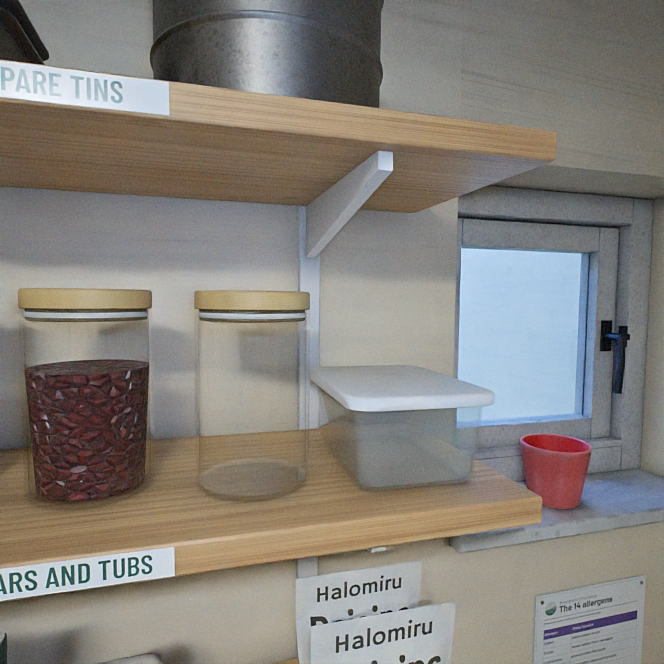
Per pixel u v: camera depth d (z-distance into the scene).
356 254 0.631
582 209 0.883
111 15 0.533
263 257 0.597
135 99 0.300
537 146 0.384
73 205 0.535
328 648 0.412
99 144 0.360
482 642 0.726
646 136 0.751
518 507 0.402
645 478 0.908
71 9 0.522
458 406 0.409
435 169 0.420
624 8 0.723
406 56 0.632
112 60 0.536
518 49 0.678
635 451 0.956
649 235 0.930
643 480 0.898
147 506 0.382
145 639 0.587
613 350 0.956
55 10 0.518
